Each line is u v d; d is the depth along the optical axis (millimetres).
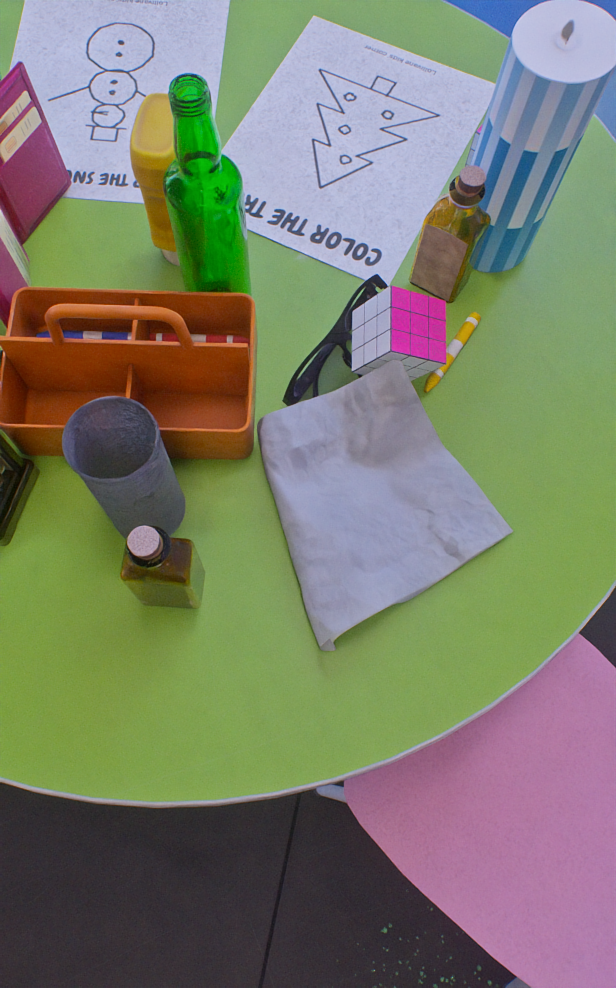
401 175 751
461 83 794
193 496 628
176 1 833
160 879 990
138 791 546
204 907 979
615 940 698
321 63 802
